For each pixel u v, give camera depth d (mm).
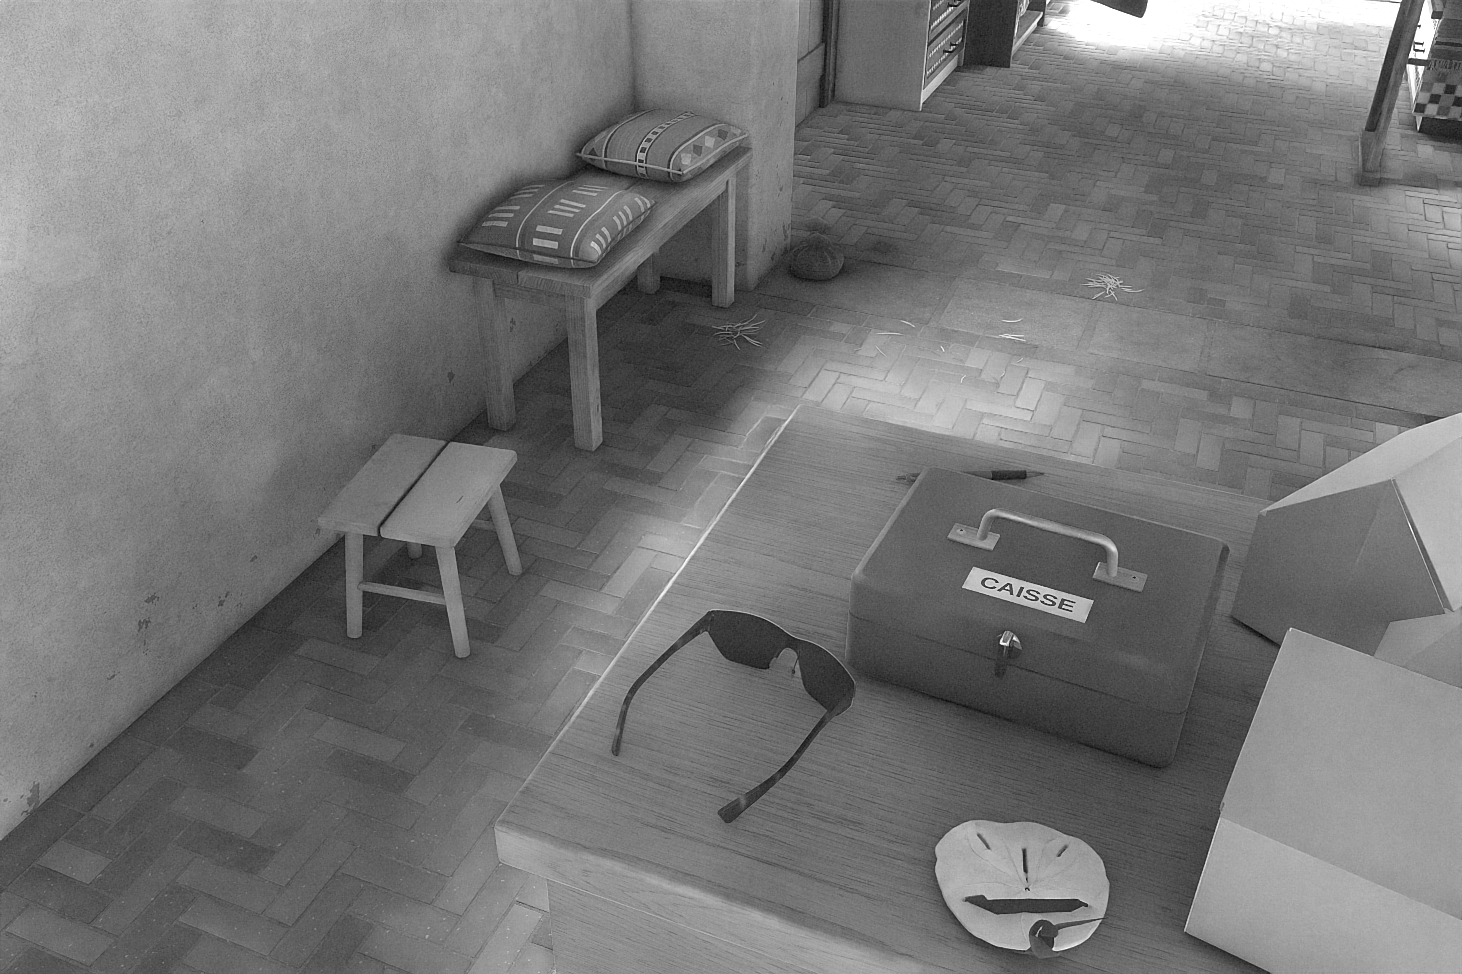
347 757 2182
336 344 2548
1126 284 3792
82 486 2026
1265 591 1023
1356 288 3784
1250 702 979
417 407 2869
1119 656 887
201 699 2295
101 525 2080
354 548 2340
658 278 3708
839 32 5079
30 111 1795
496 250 2791
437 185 2754
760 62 3395
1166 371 3348
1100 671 897
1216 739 946
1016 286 3778
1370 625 958
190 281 2146
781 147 3695
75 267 1923
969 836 856
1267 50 5928
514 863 885
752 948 833
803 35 4785
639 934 916
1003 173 4554
